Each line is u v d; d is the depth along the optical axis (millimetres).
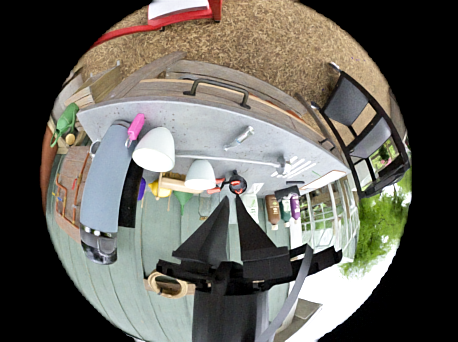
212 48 471
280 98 709
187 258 63
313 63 437
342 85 388
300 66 517
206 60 564
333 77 461
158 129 171
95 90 237
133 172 255
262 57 528
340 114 679
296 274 51
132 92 169
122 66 354
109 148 117
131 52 281
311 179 505
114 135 126
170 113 164
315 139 362
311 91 718
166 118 172
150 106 141
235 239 666
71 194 229
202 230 86
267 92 675
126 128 147
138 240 468
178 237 580
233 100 254
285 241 781
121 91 156
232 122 196
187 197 548
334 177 493
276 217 673
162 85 205
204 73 541
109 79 318
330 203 1594
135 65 418
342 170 410
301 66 513
